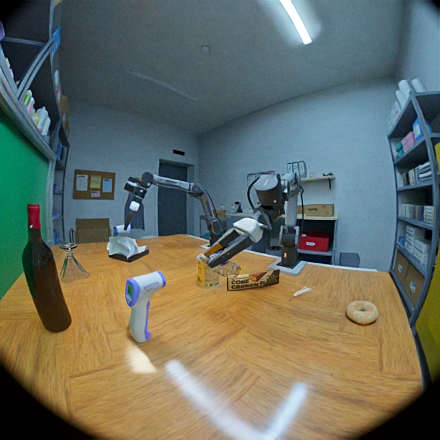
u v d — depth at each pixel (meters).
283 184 0.414
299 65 1.431
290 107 2.202
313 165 1.983
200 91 2.084
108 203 2.205
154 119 2.822
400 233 1.133
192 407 0.078
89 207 1.952
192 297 0.397
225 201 3.111
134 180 0.690
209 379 0.133
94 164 2.028
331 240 1.741
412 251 0.755
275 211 0.367
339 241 1.679
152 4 0.620
